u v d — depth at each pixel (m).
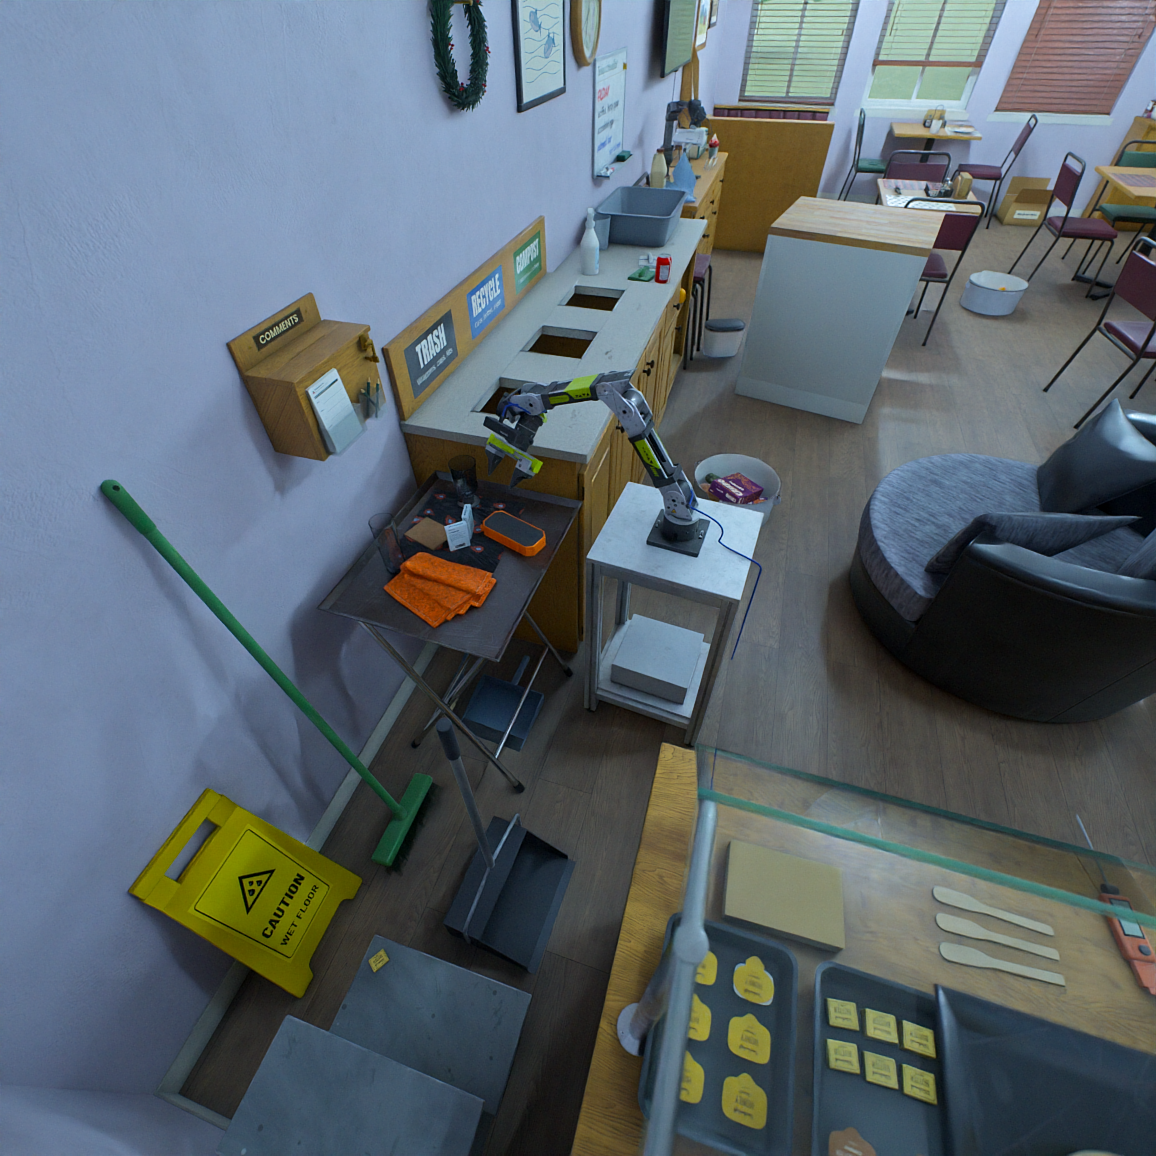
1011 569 1.600
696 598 1.458
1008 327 4.243
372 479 1.611
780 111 6.093
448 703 1.633
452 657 2.232
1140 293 2.959
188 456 1.044
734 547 1.528
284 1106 0.979
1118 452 1.997
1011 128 5.721
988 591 1.693
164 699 1.104
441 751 1.962
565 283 2.411
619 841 1.753
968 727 2.006
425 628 1.331
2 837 0.877
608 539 1.554
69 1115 0.947
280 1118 0.968
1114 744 1.957
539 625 2.183
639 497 1.678
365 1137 0.952
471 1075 1.193
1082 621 1.568
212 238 1.000
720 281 4.926
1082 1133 0.327
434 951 1.559
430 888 1.667
